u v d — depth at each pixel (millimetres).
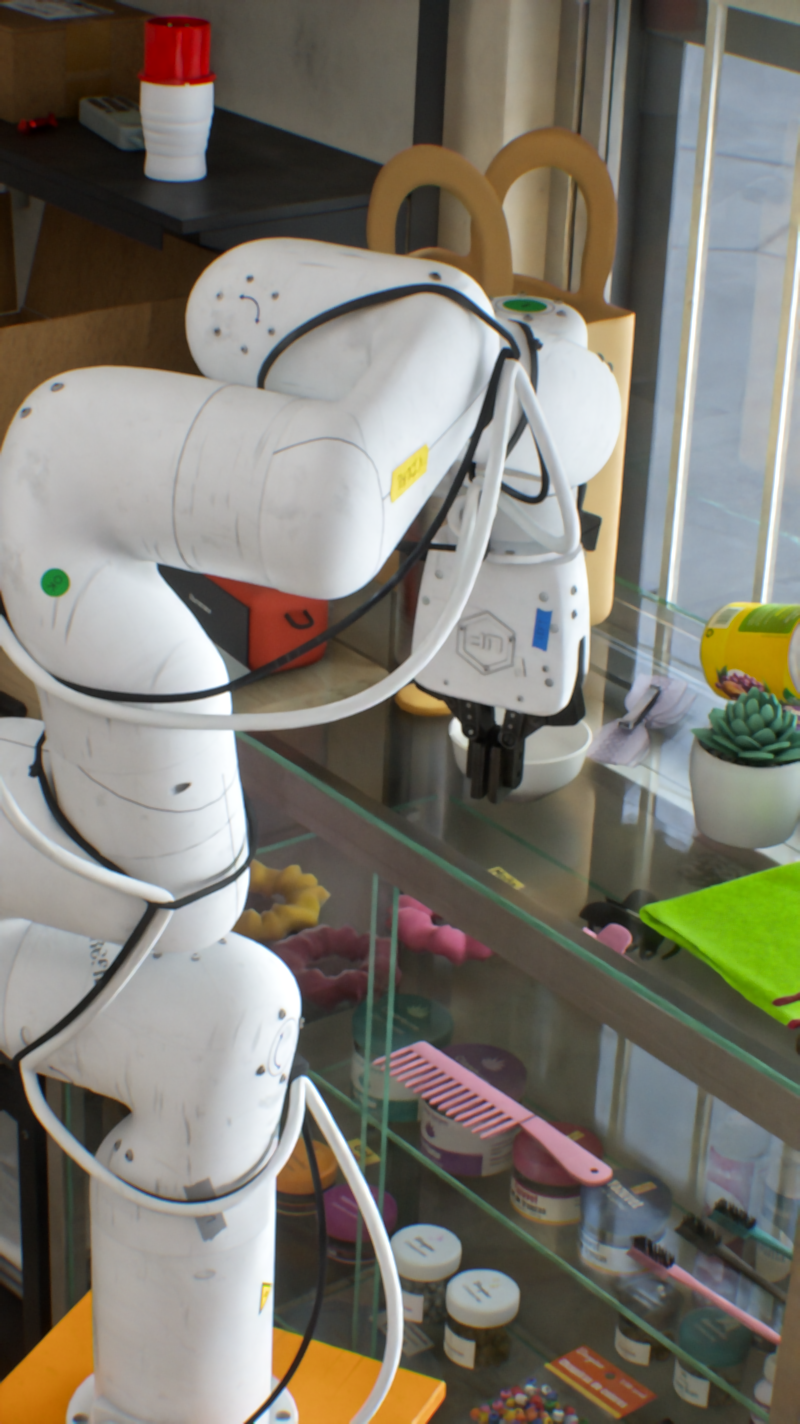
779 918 1784
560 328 1562
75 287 2808
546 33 2336
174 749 1210
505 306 1579
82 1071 1345
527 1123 2056
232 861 1274
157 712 1190
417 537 2072
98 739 1202
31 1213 2551
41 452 1189
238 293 1258
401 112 2453
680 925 1767
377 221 2146
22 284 3069
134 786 1217
